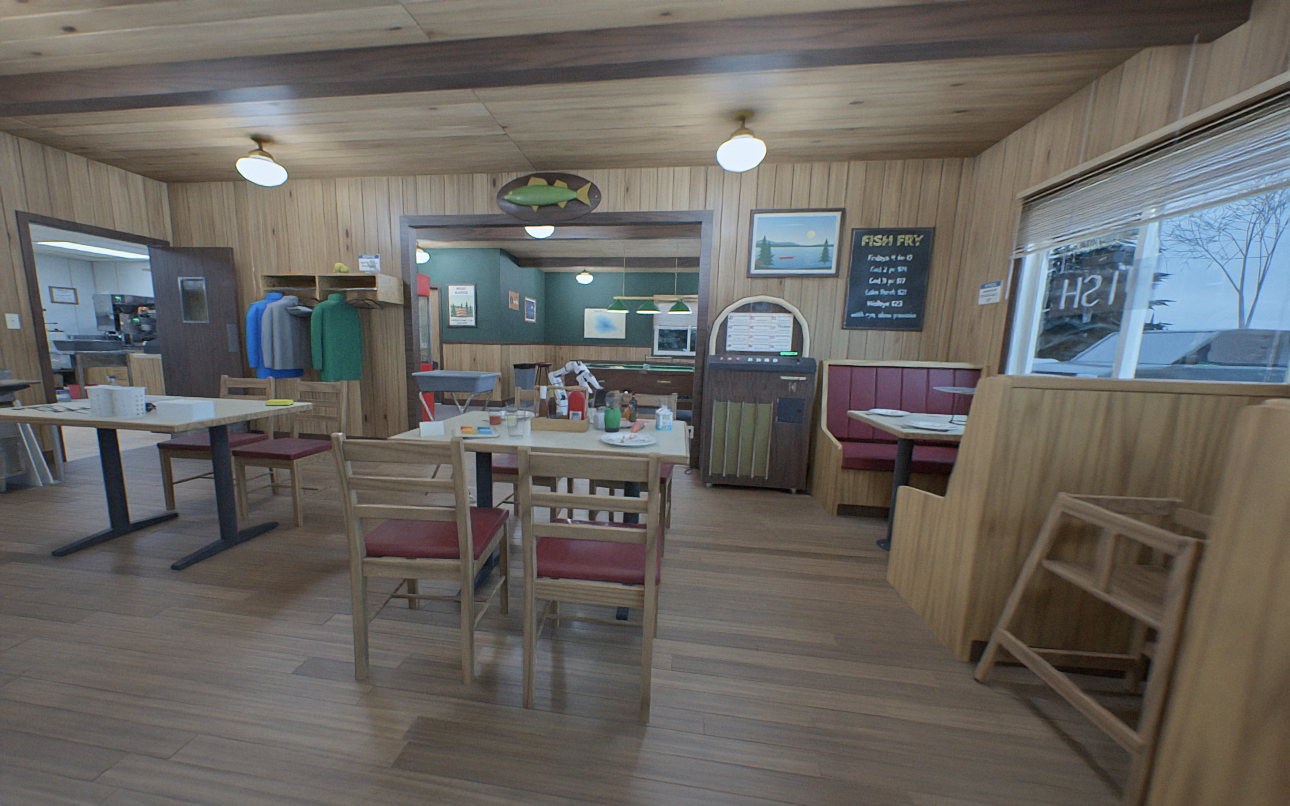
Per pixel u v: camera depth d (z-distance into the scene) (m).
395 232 4.333
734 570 2.316
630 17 2.112
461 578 1.459
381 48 2.363
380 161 3.907
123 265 7.861
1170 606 1.073
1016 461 1.553
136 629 1.741
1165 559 1.392
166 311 4.637
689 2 2.011
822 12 2.044
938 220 3.635
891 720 1.401
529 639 1.385
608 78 2.332
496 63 2.287
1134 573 1.356
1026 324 3.009
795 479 3.511
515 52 2.266
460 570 1.474
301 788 1.144
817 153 3.531
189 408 2.030
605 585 1.363
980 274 3.401
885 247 3.702
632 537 1.293
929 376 3.328
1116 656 1.509
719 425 3.534
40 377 3.772
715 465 3.584
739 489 3.634
